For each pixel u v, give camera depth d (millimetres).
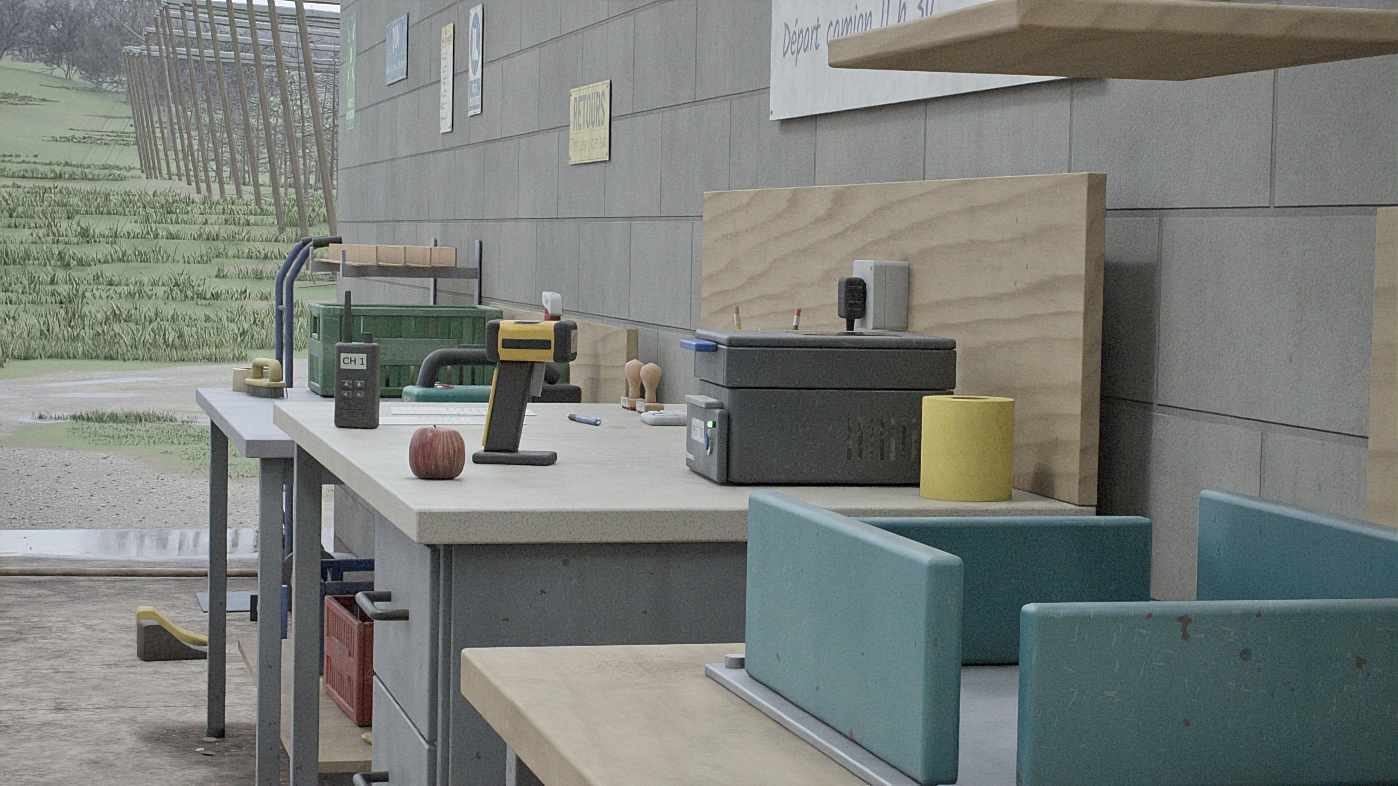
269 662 4690
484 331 5884
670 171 4807
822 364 2838
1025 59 1656
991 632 1859
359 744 4886
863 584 1539
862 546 1542
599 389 5005
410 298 8156
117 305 27504
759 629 1760
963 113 3284
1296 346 2412
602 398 4978
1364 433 2288
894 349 2853
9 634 7541
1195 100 2626
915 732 1447
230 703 6514
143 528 10282
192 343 23418
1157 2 1450
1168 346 2685
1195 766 1433
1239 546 1807
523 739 1693
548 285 5951
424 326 6134
